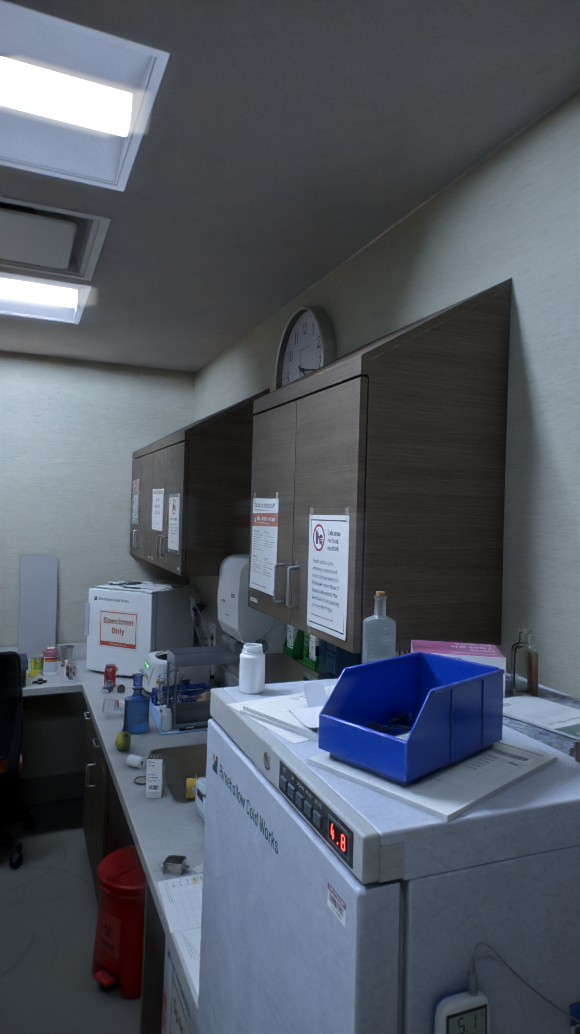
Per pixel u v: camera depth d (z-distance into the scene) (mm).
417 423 1504
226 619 2877
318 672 2475
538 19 1251
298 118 1565
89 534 4212
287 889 876
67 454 4159
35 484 4089
